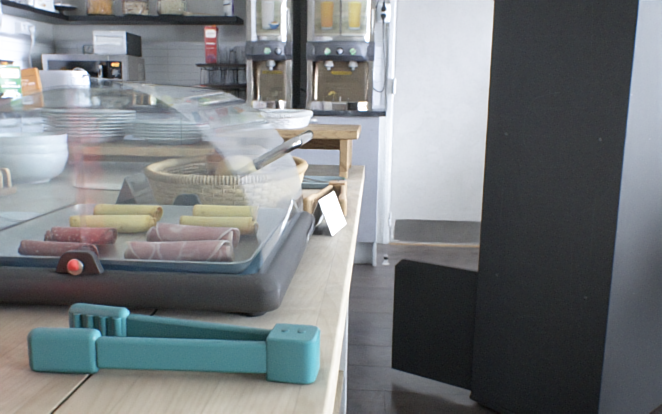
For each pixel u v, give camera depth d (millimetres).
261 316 528
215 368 408
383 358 2350
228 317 524
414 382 2156
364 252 3650
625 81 1542
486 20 3862
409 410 1964
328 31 3458
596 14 1578
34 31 3766
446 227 4112
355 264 3652
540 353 1804
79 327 457
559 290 1737
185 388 397
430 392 2085
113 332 449
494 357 1926
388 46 3943
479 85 3935
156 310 544
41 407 371
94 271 519
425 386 2128
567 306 1724
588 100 1617
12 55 3647
